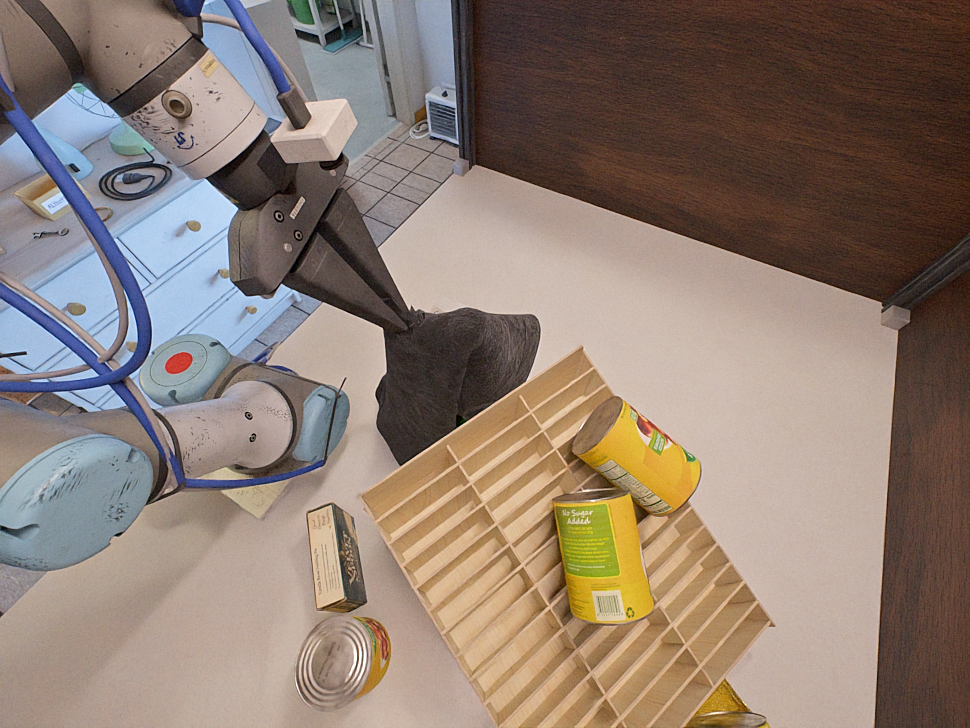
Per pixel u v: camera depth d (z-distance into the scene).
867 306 0.788
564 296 0.807
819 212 0.734
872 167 0.653
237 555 0.566
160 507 0.601
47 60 0.184
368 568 0.556
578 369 0.530
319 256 0.311
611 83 0.751
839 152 0.660
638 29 0.675
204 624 0.525
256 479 0.381
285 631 0.520
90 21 0.194
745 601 0.486
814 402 0.682
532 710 0.448
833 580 0.546
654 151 0.799
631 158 0.831
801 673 0.495
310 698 0.407
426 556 0.435
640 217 0.915
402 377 0.447
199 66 0.226
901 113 0.594
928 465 0.561
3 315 0.993
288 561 0.562
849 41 0.569
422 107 2.563
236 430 0.375
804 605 0.531
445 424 0.459
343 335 0.761
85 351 0.241
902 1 0.523
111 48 0.203
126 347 1.265
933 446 0.568
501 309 0.791
